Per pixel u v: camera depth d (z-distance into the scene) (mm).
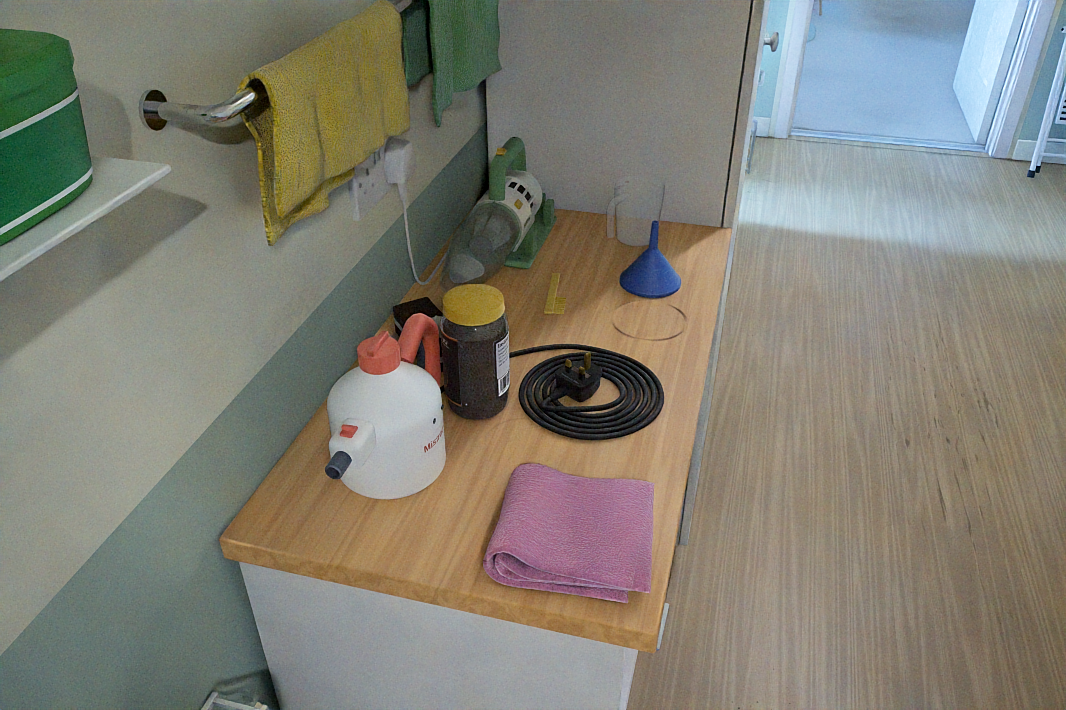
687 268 1345
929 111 4489
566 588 823
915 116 4427
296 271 962
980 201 3584
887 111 4489
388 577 843
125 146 673
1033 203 3568
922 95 4699
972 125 4207
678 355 1150
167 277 746
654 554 864
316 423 1034
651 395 1070
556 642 837
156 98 692
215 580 894
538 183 1414
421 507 918
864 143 4120
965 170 3851
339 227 1048
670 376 1112
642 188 1486
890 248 3243
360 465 845
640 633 791
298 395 1009
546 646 844
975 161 3936
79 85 619
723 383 2548
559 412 1041
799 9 3844
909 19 6049
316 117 811
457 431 1022
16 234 464
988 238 3310
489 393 1015
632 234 1441
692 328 1205
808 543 2030
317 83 803
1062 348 2696
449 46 1082
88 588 706
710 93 1368
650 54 1359
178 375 782
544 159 1504
